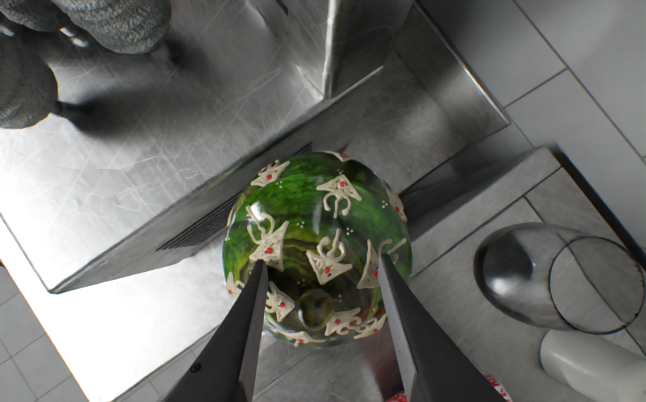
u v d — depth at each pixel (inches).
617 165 12.17
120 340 18.16
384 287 6.36
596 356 10.23
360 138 19.29
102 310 18.30
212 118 9.86
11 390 51.46
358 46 7.38
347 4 5.60
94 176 9.67
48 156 9.72
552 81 12.36
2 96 7.32
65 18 8.93
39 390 51.49
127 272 12.42
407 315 5.30
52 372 51.75
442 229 12.55
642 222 12.74
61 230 9.52
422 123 19.40
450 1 14.23
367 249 7.20
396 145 19.27
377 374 12.05
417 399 4.51
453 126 19.40
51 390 51.50
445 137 19.33
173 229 11.15
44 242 9.49
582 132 12.59
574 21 10.41
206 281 18.48
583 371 10.37
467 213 12.61
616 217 13.65
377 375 12.05
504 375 12.08
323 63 7.82
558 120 13.19
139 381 17.99
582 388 10.51
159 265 15.13
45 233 9.51
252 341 5.25
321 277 6.75
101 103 9.87
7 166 9.68
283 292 6.95
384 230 7.68
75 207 9.59
